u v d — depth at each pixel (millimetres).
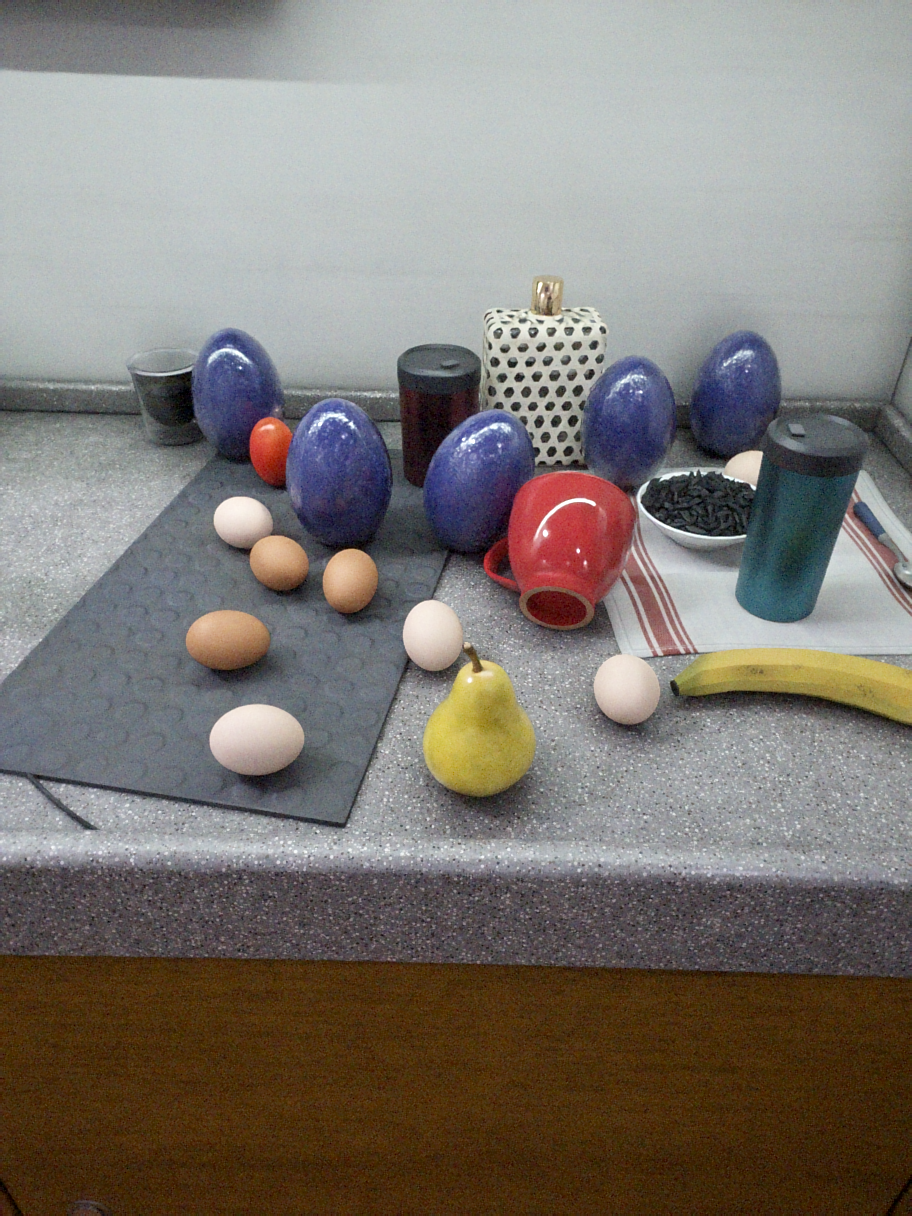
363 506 738
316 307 945
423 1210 779
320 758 579
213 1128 698
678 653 677
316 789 557
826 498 642
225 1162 731
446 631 635
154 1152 722
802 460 629
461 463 716
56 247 916
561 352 850
